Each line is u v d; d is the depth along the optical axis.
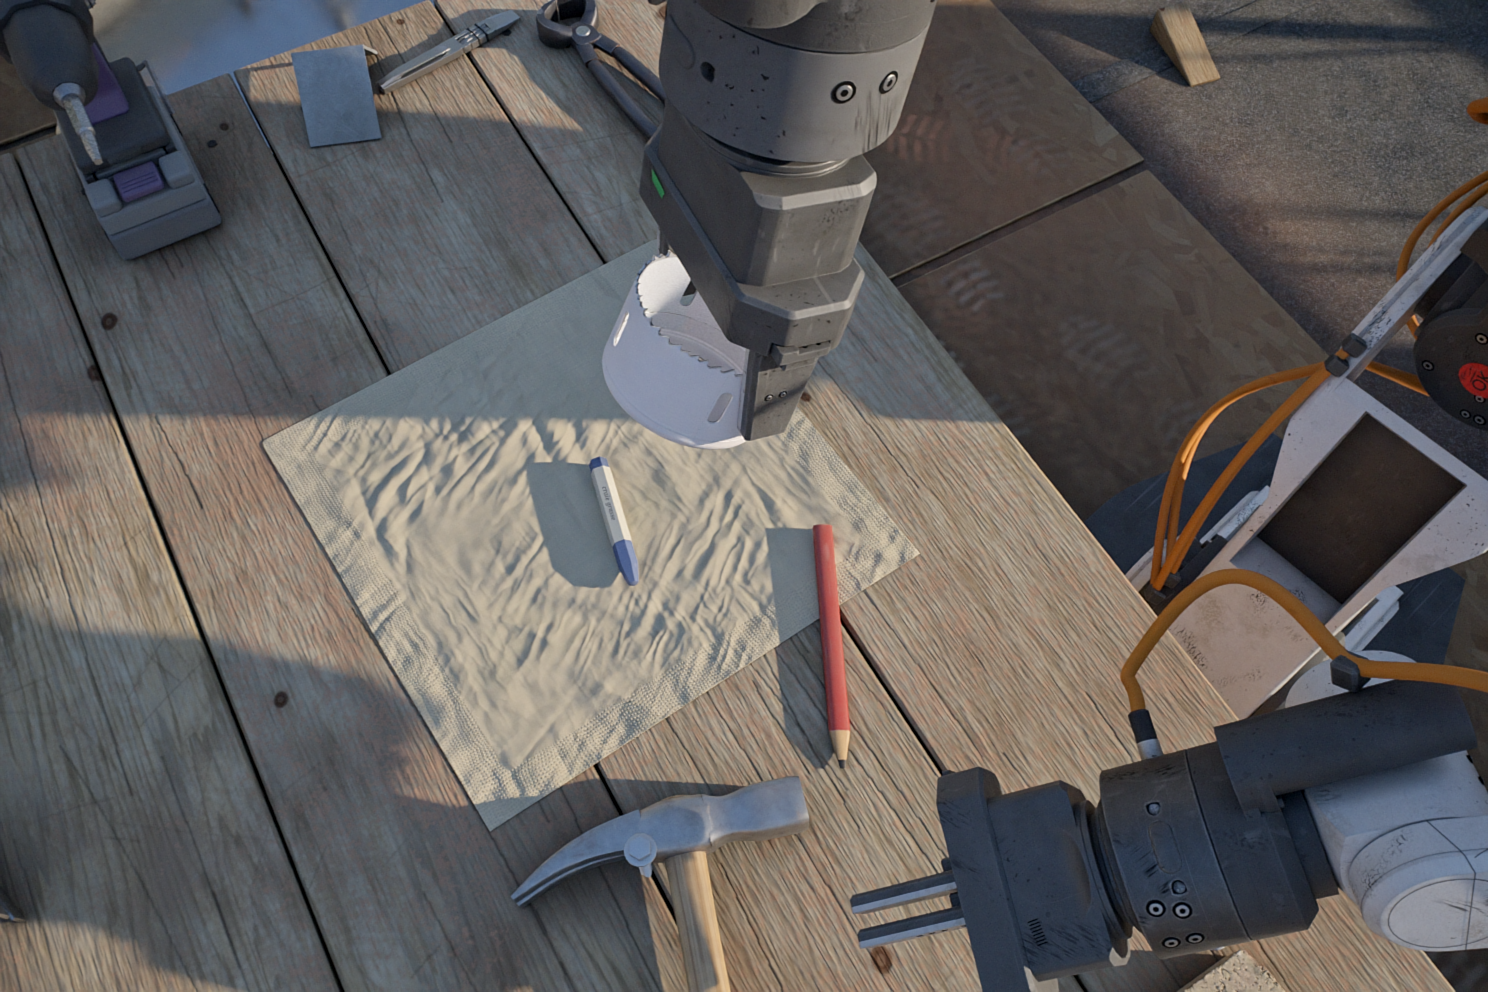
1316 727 0.509
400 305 0.892
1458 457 1.822
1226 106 2.163
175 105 0.987
